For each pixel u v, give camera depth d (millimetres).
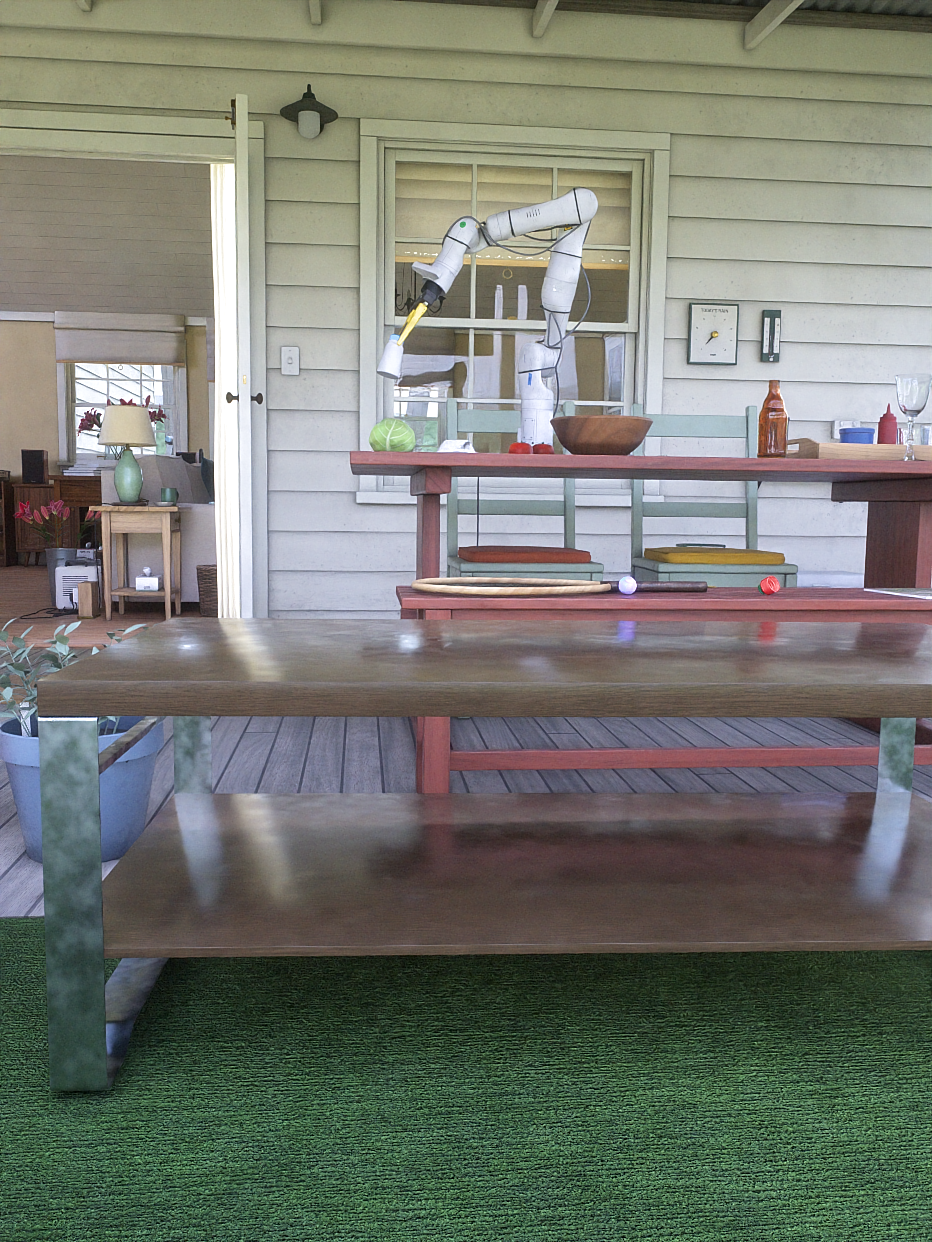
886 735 1732
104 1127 1062
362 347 4454
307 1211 940
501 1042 1241
